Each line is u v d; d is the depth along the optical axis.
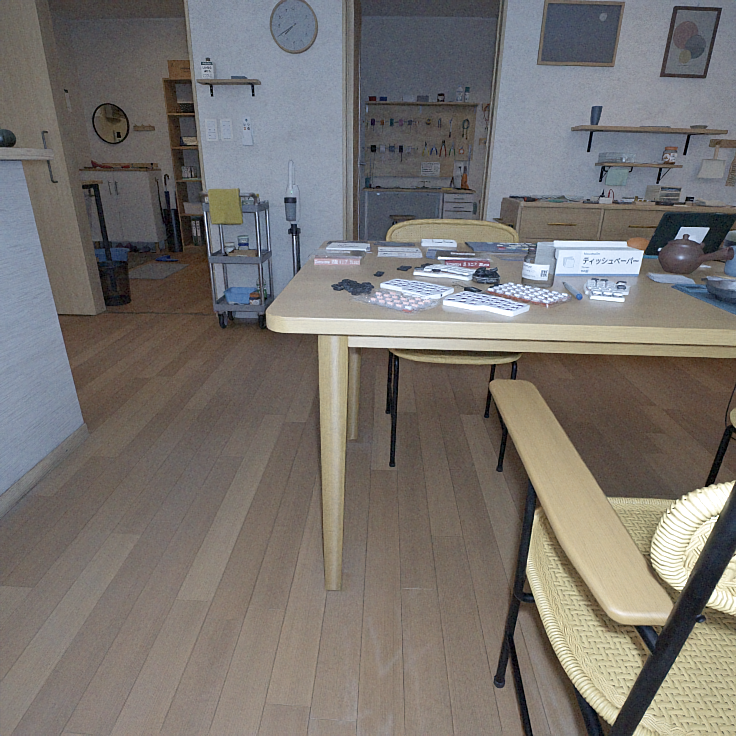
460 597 1.130
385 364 2.464
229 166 2.817
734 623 0.594
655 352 0.881
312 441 1.768
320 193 2.856
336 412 0.951
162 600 1.108
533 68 2.552
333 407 0.947
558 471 0.570
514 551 1.270
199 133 2.745
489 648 1.008
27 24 2.524
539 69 2.552
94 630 1.030
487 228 1.671
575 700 0.906
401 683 0.936
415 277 1.085
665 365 2.505
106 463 1.615
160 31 4.867
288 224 2.935
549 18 2.449
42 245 3.003
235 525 1.348
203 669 0.955
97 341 2.724
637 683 0.399
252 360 2.490
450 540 1.306
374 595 1.133
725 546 0.306
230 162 2.808
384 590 1.147
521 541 0.635
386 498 1.469
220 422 1.887
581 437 1.818
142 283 4.063
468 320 0.786
